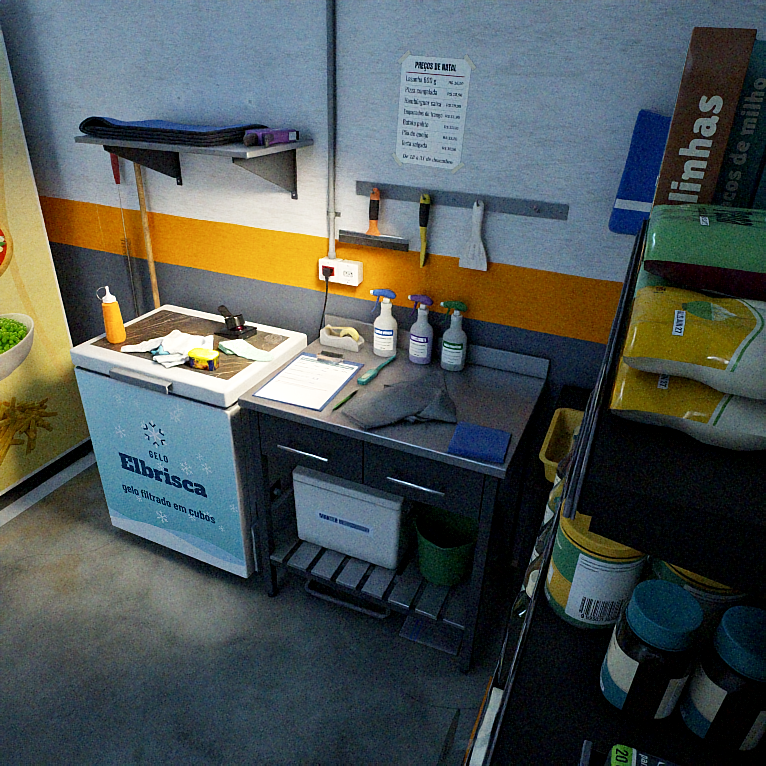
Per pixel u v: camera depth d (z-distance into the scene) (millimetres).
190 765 1664
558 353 1921
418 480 1672
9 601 2141
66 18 2123
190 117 2094
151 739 1725
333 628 2093
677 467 383
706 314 404
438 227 1902
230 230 2233
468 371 1991
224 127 1813
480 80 1667
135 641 2016
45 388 2589
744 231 473
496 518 2309
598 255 1742
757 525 340
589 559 636
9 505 2595
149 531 2314
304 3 1768
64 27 2143
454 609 1914
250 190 2124
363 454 1722
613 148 1606
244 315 2383
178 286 2459
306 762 1684
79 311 2779
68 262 2667
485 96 1680
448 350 1956
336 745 1730
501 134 1706
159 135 1776
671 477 374
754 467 385
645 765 326
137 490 2226
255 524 2131
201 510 2117
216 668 1939
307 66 1848
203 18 1916
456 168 1798
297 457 1827
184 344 2006
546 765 545
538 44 1571
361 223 2005
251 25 1862
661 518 363
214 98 2024
